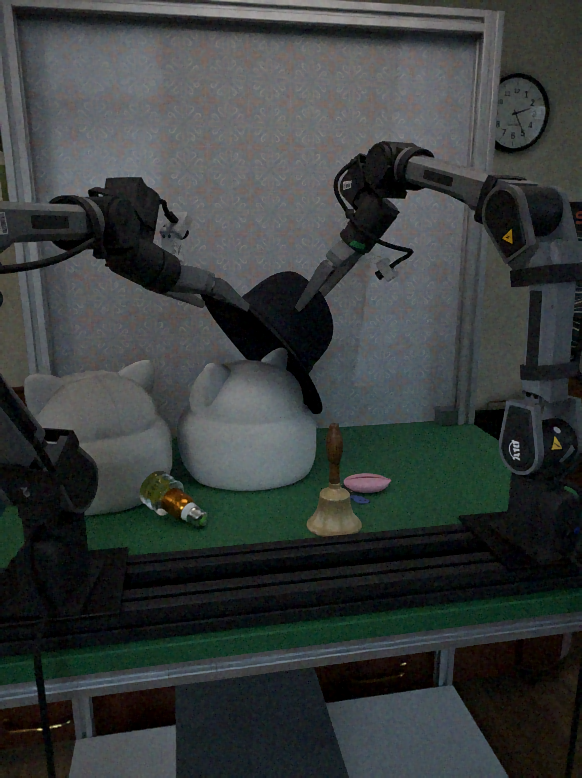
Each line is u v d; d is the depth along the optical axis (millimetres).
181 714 1057
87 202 669
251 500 1006
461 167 818
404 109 1224
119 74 1116
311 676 1145
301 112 1190
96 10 1051
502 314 2515
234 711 1063
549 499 735
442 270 1323
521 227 699
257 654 695
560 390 732
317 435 1316
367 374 1352
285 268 1260
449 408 1381
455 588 731
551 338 711
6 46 1041
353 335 1323
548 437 733
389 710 1472
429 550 795
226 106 1163
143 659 658
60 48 1089
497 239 731
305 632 687
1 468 603
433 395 1394
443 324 1355
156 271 813
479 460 1173
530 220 699
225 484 1035
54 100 1108
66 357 1224
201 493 1033
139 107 1136
